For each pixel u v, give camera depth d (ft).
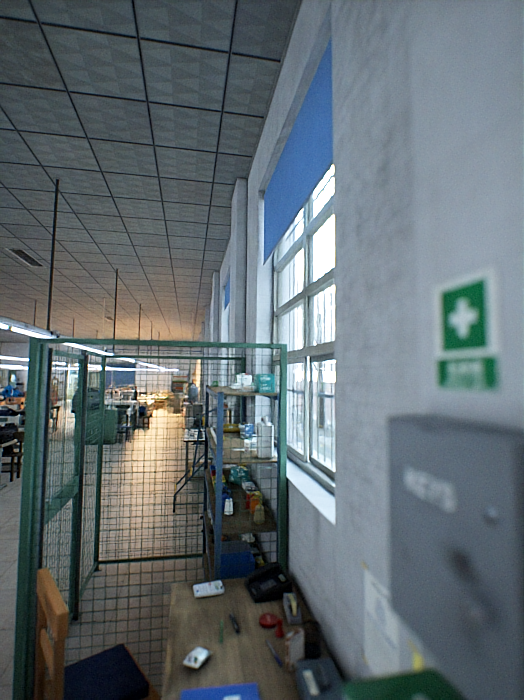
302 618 5.630
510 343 1.852
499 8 1.950
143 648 8.403
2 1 7.222
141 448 31.697
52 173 13.597
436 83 2.466
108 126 10.993
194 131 11.209
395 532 2.279
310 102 7.101
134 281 29.354
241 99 9.880
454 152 2.284
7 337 75.589
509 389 1.851
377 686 2.103
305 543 6.191
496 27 1.970
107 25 7.758
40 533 6.500
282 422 7.397
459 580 1.732
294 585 6.535
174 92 9.646
